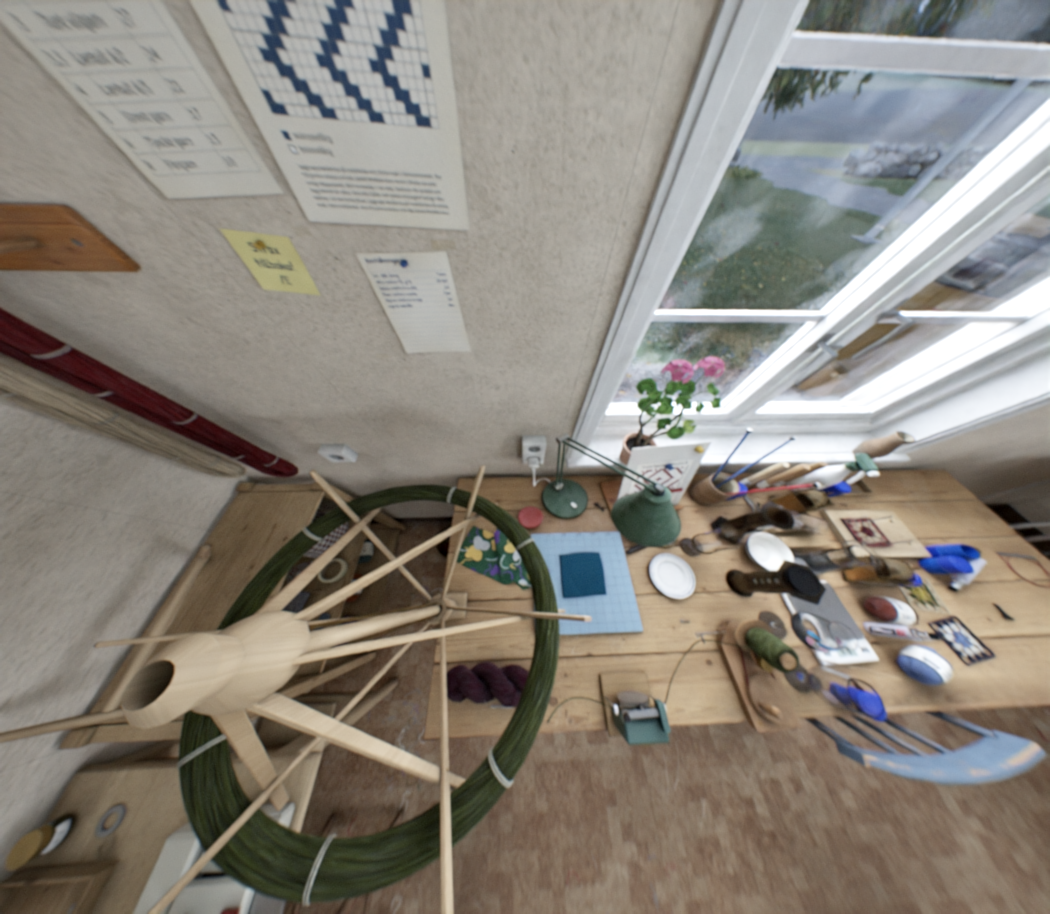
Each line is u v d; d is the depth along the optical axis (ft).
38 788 1.767
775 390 2.557
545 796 3.291
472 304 1.340
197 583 2.447
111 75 0.722
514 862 3.005
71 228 0.977
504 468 3.184
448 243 1.101
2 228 0.970
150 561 2.323
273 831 0.924
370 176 0.914
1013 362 2.256
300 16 0.658
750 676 2.133
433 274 1.203
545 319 1.428
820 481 2.932
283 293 1.262
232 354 1.569
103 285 1.205
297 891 0.838
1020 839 3.185
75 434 1.941
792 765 3.494
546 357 1.665
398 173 0.909
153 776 1.888
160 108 0.773
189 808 0.921
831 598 2.491
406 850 0.891
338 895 0.843
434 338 1.509
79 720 1.624
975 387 2.498
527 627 2.361
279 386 1.820
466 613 2.412
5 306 1.276
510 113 0.805
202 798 0.932
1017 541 2.939
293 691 2.586
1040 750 1.773
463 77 0.746
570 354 1.649
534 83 0.758
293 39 0.684
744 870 3.011
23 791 1.714
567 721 2.016
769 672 2.164
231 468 2.503
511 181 0.940
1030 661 2.304
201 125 0.803
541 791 3.314
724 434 3.190
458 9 0.658
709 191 0.962
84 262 1.075
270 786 0.970
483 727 1.986
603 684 2.114
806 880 2.982
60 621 1.863
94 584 2.015
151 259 1.119
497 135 0.843
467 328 1.462
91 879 1.585
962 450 3.134
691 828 3.174
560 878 2.952
